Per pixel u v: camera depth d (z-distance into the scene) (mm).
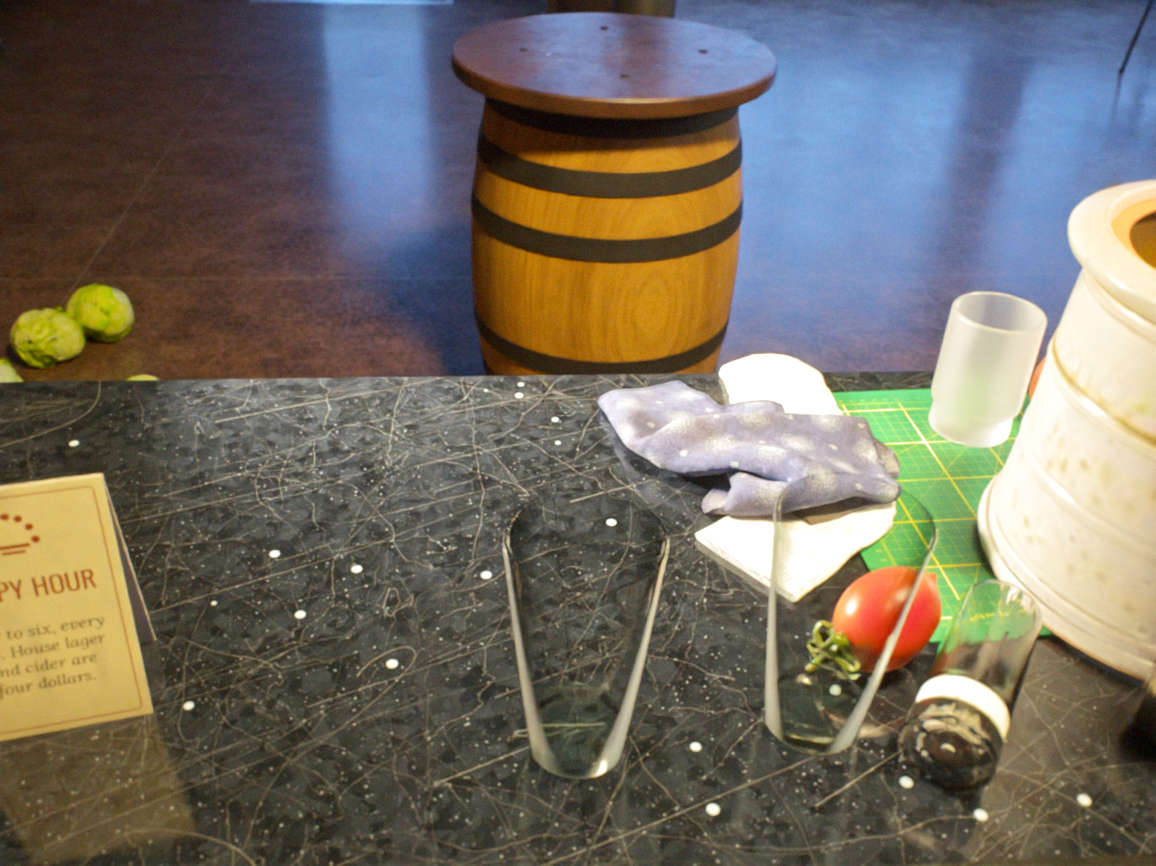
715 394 941
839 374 976
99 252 3627
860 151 4683
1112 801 598
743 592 731
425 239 3789
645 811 584
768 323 3341
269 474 826
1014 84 5613
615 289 2371
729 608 717
